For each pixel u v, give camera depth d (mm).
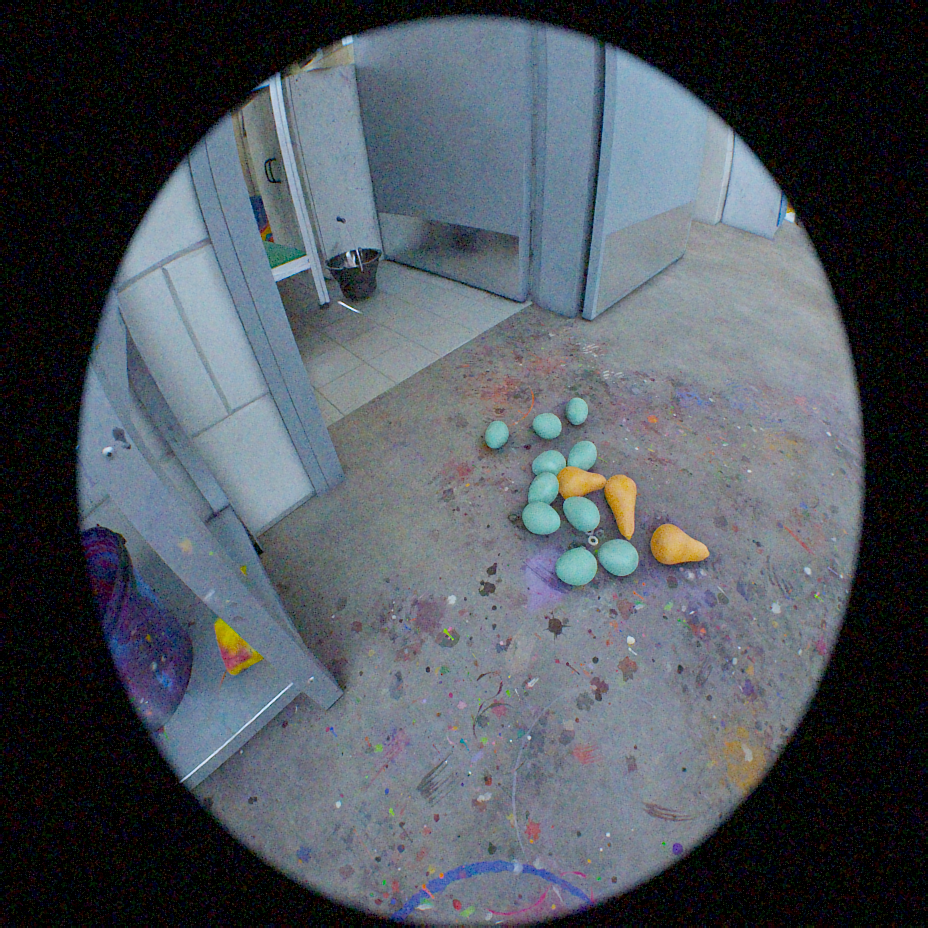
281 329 605
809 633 533
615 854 386
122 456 206
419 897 369
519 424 957
